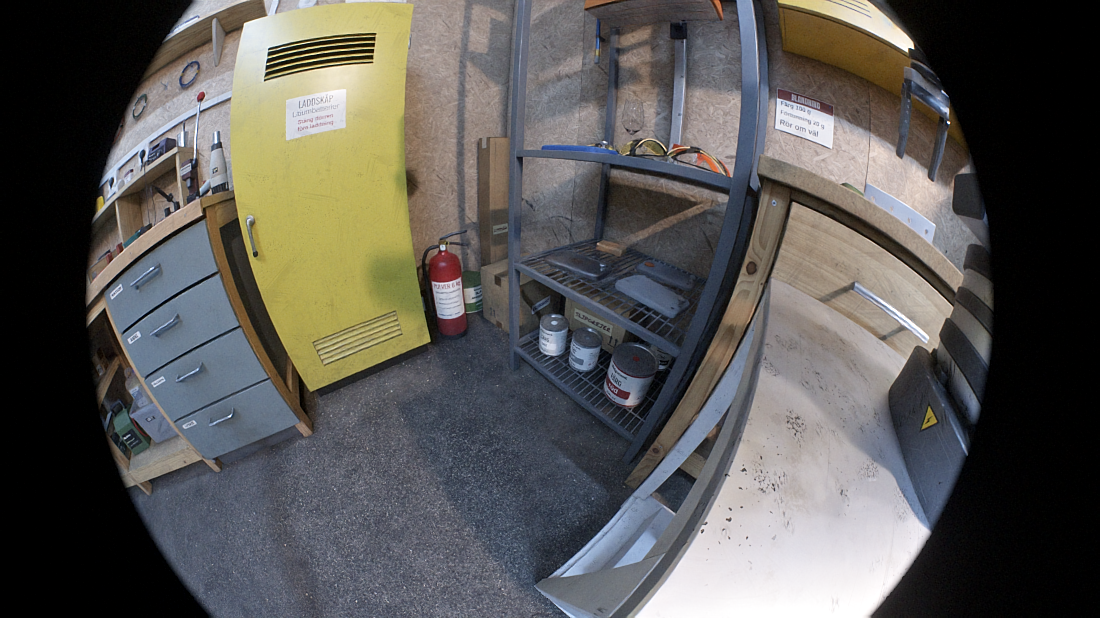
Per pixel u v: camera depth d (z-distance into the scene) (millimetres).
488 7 877
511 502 627
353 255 739
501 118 1347
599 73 857
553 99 1085
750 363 157
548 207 1374
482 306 1524
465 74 1064
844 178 352
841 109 257
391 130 650
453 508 587
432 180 1256
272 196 460
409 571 385
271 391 511
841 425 65
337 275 720
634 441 685
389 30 444
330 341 777
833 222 179
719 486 63
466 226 1530
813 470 53
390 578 348
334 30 325
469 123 1236
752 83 225
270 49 214
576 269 804
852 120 241
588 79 907
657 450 548
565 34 860
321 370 769
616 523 464
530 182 1412
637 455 771
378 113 591
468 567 435
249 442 443
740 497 56
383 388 949
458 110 1156
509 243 850
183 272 213
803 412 81
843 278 183
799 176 196
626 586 53
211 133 298
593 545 426
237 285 447
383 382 977
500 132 1390
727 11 358
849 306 181
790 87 368
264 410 494
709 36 471
